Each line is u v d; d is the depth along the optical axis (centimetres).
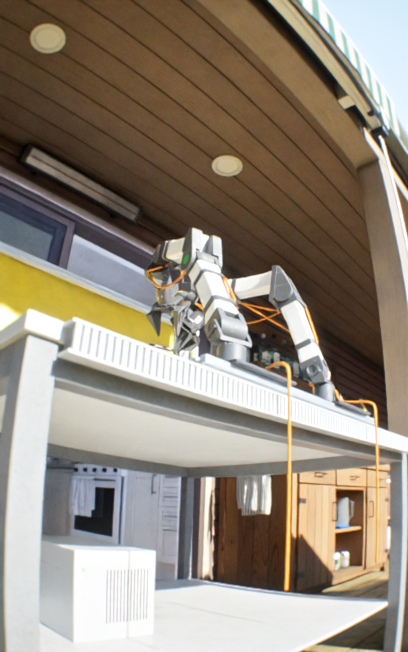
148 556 100.8
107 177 244.3
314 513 252.1
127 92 185.0
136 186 252.0
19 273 168.1
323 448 103.9
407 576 134.6
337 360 455.2
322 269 334.2
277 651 83.2
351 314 406.1
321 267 331.5
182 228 292.3
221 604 135.2
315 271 337.6
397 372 163.4
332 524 266.4
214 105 193.5
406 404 157.2
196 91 185.3
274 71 154.1
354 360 491.6
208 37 156.0
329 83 165.0
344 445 108.3
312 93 163.3
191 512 200.6
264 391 81.0
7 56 156.2
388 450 130.6
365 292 364.7
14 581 43.0
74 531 372.6
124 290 408.5
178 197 261.7
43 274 176.9
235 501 266.5
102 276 384.3
